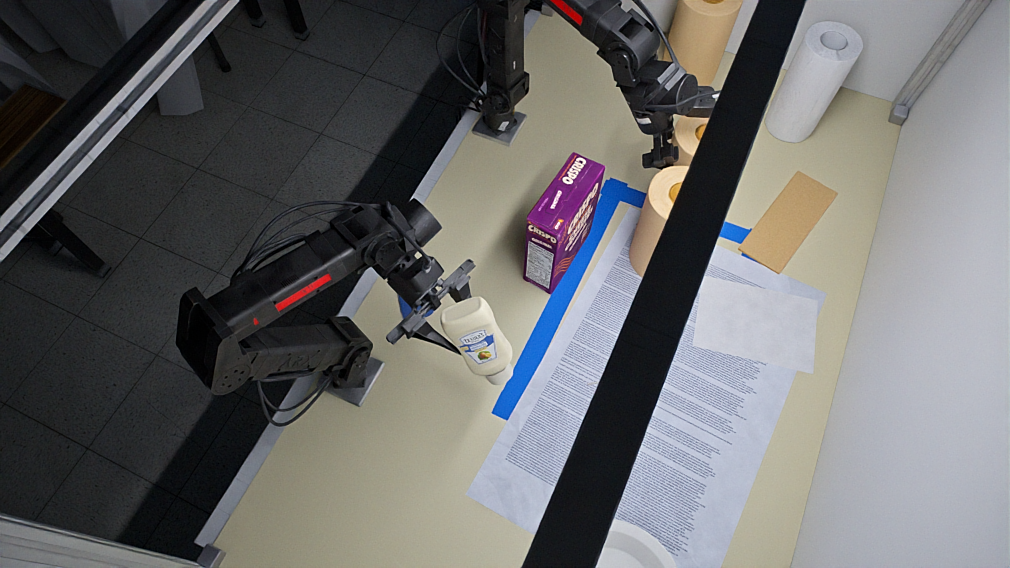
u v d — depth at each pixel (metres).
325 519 1.088
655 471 1.113
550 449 1.133
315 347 0.988
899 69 1.397
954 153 1.065
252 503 1.101
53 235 1.929
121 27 2.028
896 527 0.771
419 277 0.899
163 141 2.383
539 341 1.223
